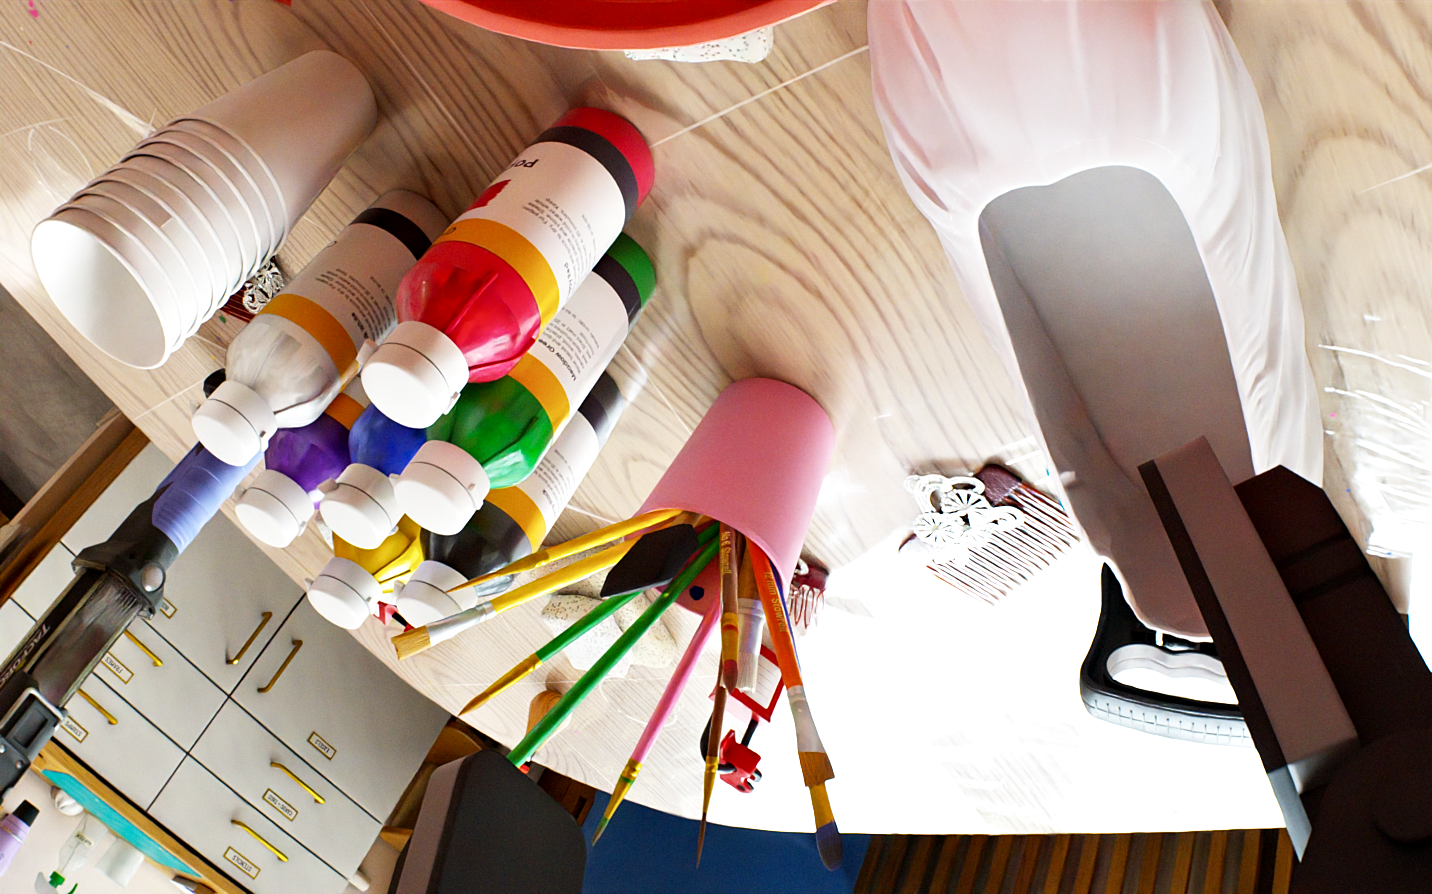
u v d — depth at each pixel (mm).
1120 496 464
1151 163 296
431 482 397
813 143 416
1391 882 51
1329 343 378
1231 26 315
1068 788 667
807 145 418
